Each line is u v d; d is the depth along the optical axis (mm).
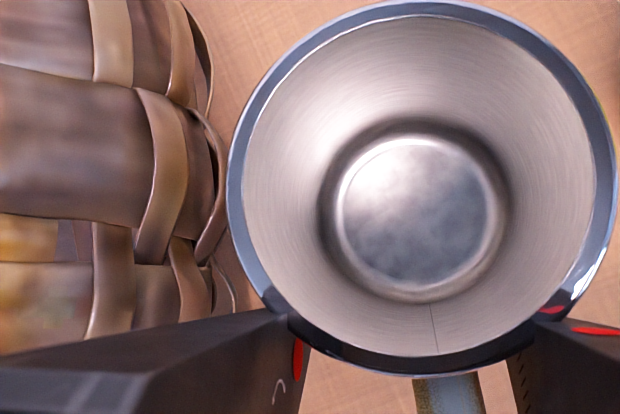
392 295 198
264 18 230
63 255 241
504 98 132
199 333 79
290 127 135
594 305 192
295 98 125
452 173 199
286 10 228
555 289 97
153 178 137
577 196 107
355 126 182
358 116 173
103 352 62
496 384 198
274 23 229
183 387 58
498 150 173
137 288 138
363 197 206
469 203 197
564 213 115
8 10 119
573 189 110
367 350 105
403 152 204
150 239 143
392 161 205
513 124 141
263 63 229
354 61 127
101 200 130
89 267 130
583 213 101
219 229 169
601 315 192
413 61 133
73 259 241
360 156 207
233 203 113
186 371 58
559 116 108
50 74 126
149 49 150
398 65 136
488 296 146
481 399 115
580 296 97
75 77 131
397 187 204
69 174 124
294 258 141
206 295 156
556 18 202
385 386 208
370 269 204
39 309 120
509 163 168
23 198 117
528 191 153
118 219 135
